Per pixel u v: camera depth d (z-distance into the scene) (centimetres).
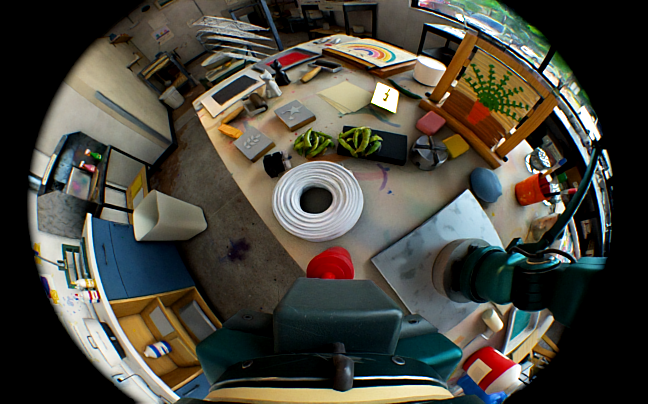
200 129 155.3
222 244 117.6
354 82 45.6
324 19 167.3
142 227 85.0
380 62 43.7
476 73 21.8
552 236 10.9
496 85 19.7
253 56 110.7
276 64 39.2
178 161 148.2
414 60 45.5
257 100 44.1
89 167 60.5
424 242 30.4
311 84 47.5
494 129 28.5
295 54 55.4
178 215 93.3
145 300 56.5
